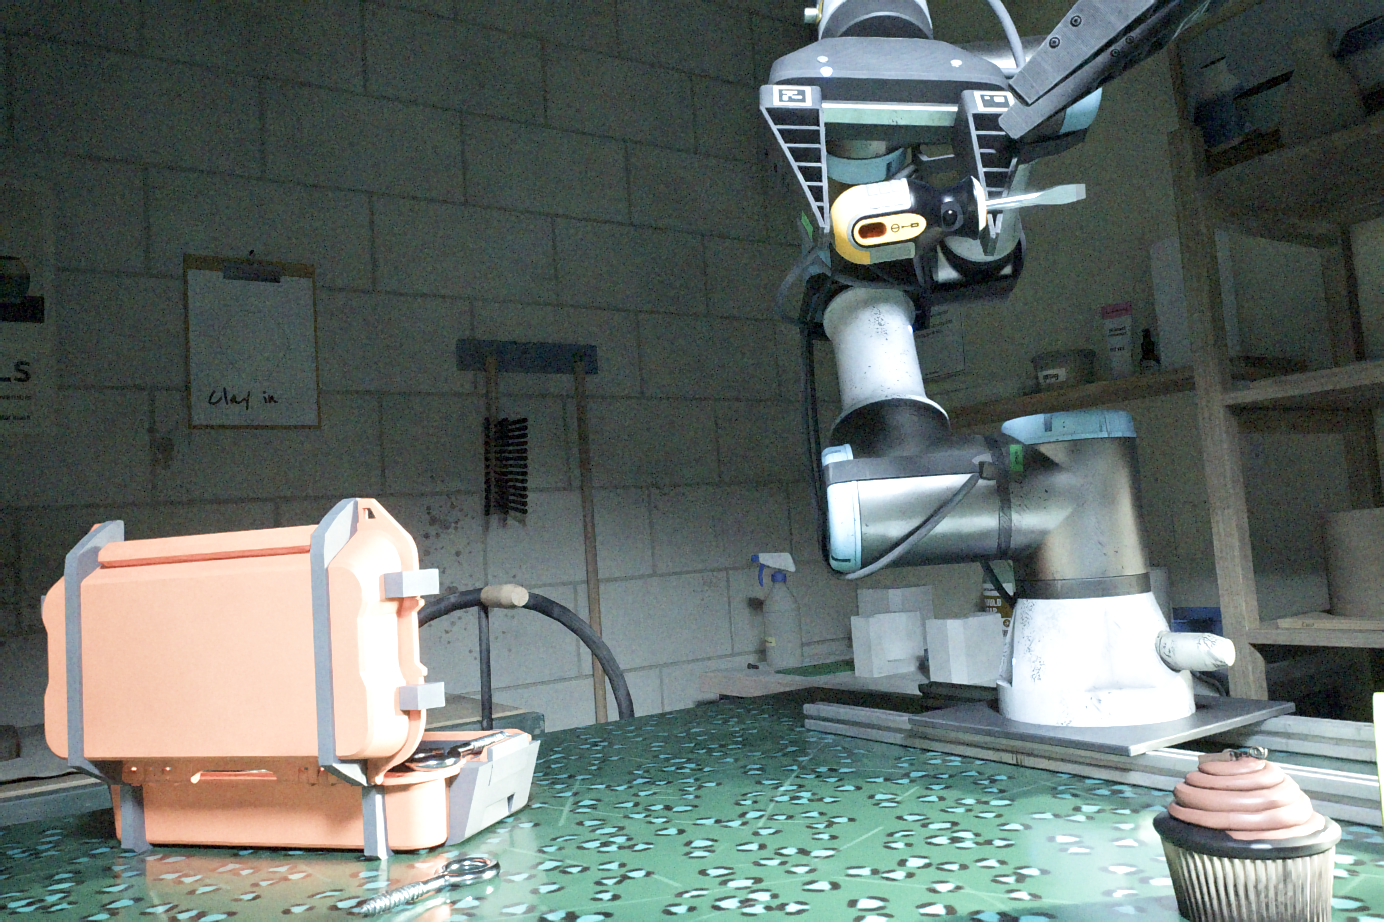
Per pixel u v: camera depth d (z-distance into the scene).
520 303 2.269
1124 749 0.619
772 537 2.574
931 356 2.489
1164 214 2.004
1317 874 0.400
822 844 0.558
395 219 2.131
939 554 0.732
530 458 2.239
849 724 0.846
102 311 1.821
